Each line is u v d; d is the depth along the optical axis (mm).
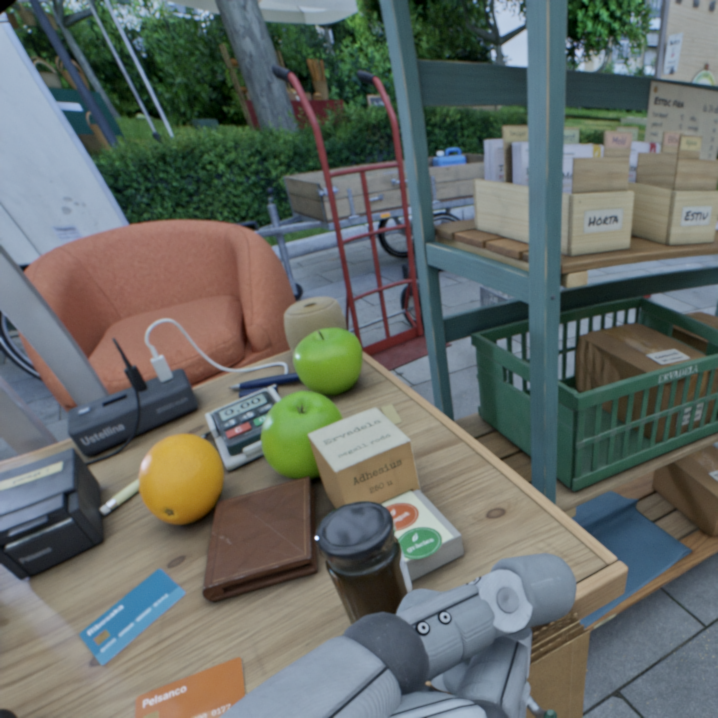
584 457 879
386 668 109
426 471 462
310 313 560
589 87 638
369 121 3907
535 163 427
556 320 561
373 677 105
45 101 1611
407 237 1984
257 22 3864
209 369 1439
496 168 564
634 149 580
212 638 342
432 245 653
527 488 448
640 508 1368
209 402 563
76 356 532
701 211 588
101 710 300
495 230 614
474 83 556
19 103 1585
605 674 1219
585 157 465
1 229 1709
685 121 760
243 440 462
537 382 627
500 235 612
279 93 4180
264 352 1579
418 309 2267
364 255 3586
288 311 565
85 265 1521
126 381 1319
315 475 438
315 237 3725
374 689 104
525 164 525
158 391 510
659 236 604
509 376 934
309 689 96
